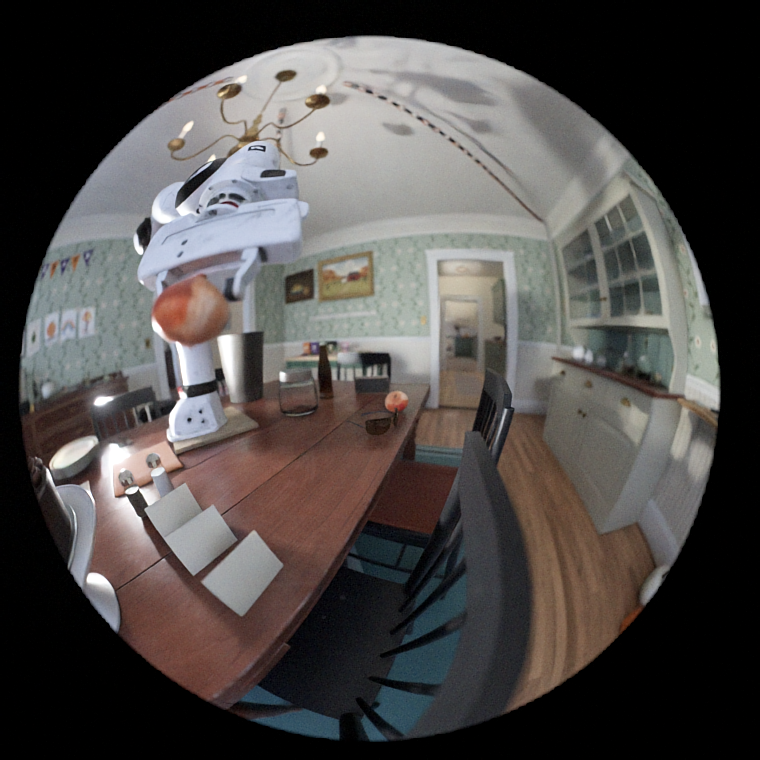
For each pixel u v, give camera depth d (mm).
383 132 868
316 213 2224
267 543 219
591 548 496
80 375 673
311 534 245
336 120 702
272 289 3270
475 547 129
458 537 215
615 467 599
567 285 1338
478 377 5033
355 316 3131
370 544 938
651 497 337
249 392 865
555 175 771
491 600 64
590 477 840
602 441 785
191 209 168
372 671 149
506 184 1271
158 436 483
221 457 422
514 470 1410
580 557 492
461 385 4240
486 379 693
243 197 159
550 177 841
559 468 1276
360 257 2867
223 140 568
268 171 145
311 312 3380
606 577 262
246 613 113
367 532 613
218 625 84
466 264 4277
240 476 361
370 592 355
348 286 3046
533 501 1038
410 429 596
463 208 2002
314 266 3170
